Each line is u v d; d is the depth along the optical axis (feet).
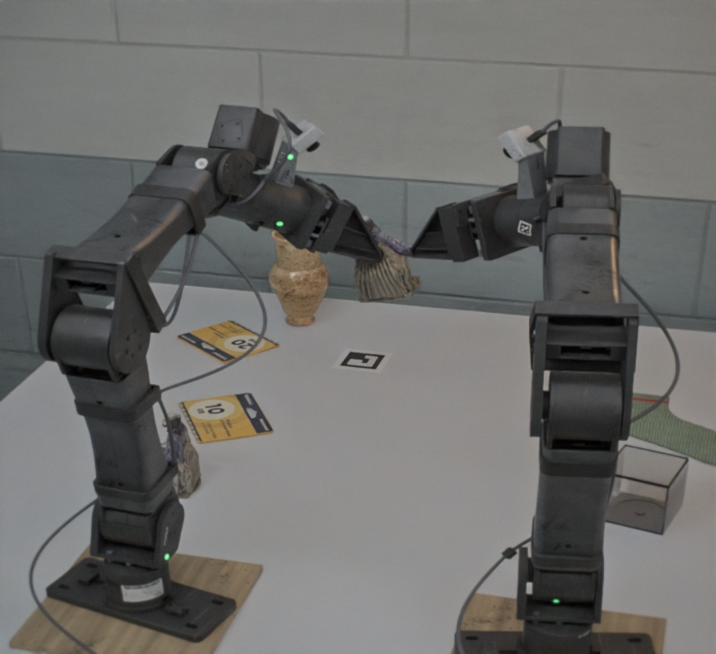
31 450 5.866
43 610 4.568
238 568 4.994
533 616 4.338
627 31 6.492
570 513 4.081
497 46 6.684
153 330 4.268
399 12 6.718
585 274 3.896
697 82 6.533
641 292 7.162
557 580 4.272
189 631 4.607
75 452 5.848
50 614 4.748
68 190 7.711
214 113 7.244
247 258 7.648
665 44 6.479
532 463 5.737
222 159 4.549
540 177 4.610
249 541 5.215
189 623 4.650
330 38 6.874
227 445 5.894
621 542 5.192
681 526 5.290
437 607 4.825
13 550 5.170
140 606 4.696
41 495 5.530
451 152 7.025
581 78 6.662
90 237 4.197
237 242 7.612
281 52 6.976
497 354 6.703
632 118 6.701
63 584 4.860
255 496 5.512
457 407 6.199
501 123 6.879
